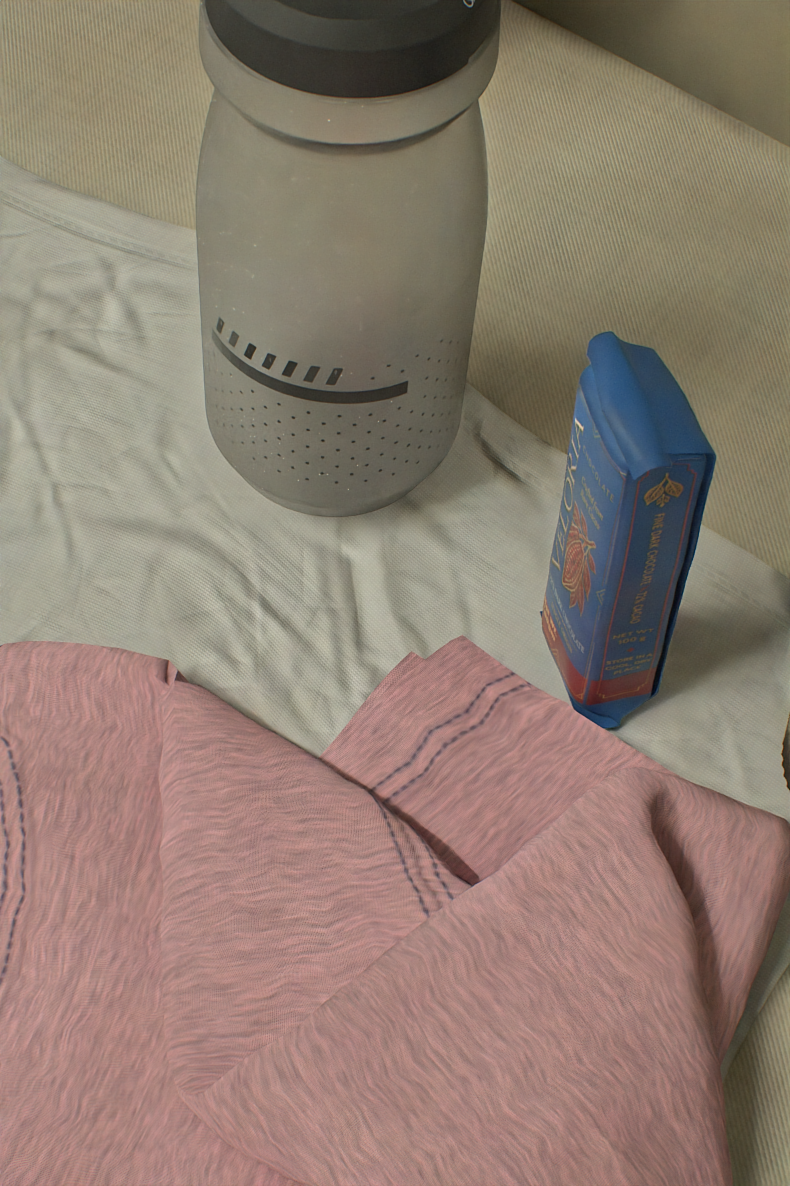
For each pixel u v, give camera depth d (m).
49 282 0.680
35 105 0.719
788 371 0.673
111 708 0.596
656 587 0.558
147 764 0.590
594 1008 0.528
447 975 0.531
